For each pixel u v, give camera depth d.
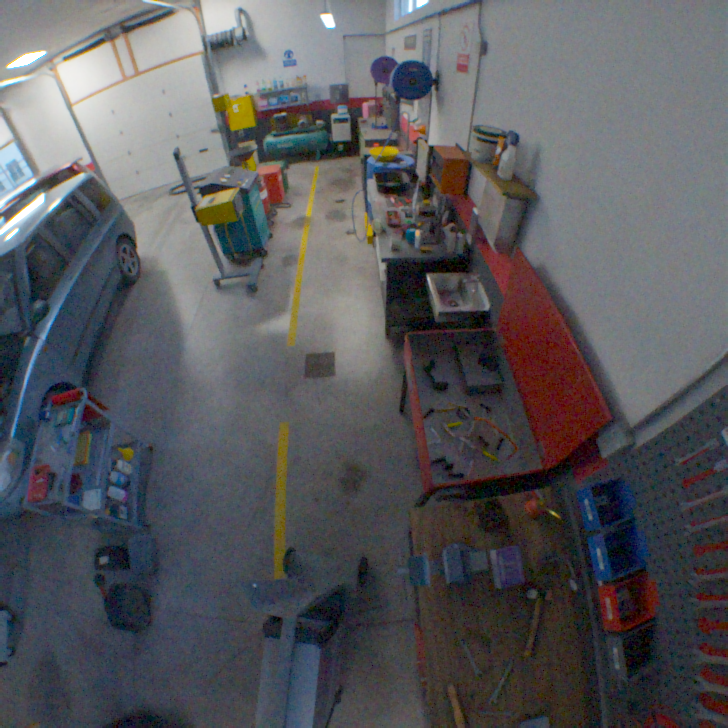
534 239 1.305
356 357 2.829
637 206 0.664
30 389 1.672
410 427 2.444
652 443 0.694
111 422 1.873
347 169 5.438
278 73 4.419
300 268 3.585
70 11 1.547
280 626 1.020
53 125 3.785
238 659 1.499
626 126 0.591
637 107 0.521
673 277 0.597
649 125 0.511
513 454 1.473
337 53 4.205
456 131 1.979
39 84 2.931
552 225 1.139
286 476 2.239
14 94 2.816
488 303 1.937
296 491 2.177
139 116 4.386
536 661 0.864
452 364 1.896
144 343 3.024
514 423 1.598
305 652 1.016
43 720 0.909
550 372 1.186
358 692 1.408
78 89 3.409
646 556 0.659
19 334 1.757
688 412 0.587
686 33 0.279
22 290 1.714
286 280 3.469
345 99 5.067
